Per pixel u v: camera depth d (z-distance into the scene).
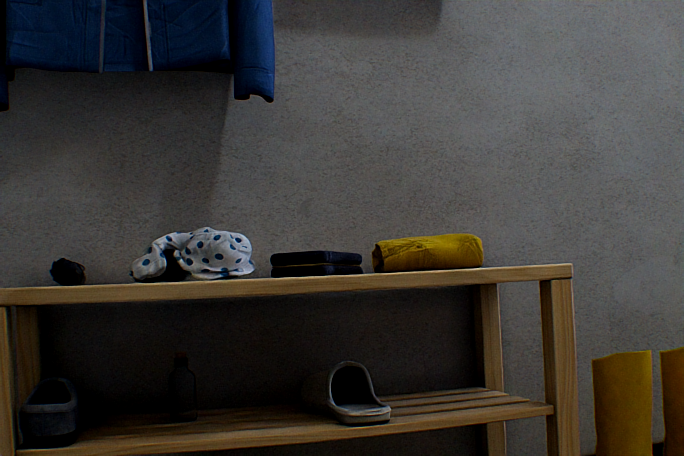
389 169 1.332
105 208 1.208
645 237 1.448
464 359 1.332
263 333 1.251
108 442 0.923
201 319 1.229
